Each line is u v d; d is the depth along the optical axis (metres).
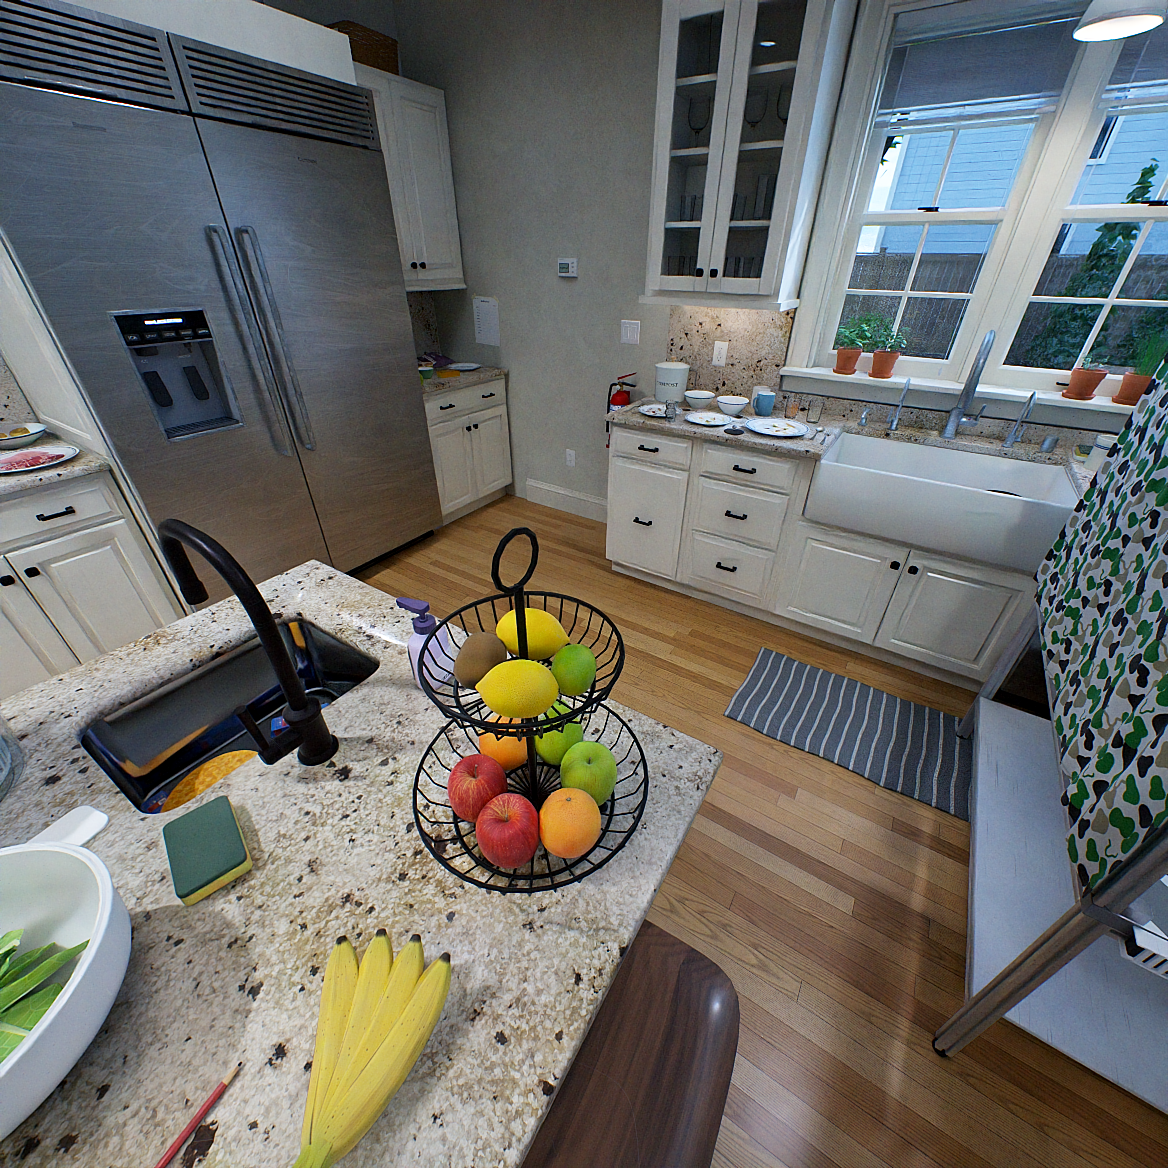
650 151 2.354
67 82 1.436
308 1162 0.379
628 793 0.702
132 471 1.814
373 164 2.190
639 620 2.554
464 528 3.393
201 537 0.607
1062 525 1.648
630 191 2.477
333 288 2.205
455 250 3.063
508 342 3.265
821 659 2.320
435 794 0.697
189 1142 0.422
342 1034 0.453
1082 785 0.899
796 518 2.158
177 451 1.908
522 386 3.364
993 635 1.939
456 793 0.611
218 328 1.901
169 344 1.888
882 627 2.148
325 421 2.353
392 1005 0.467
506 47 2.485
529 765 0.630
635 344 2.813
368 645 0.962
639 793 0.702
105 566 1.885
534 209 2.777
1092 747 0.940
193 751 0.984
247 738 1.043
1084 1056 0.996
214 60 1.677
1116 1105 1.101
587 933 0.556
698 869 1.517
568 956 0.538
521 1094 0.449
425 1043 0.465
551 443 3.449
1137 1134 1.065
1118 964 1.127
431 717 0.814
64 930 0.532
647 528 2.577
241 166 1.814
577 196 2.623
